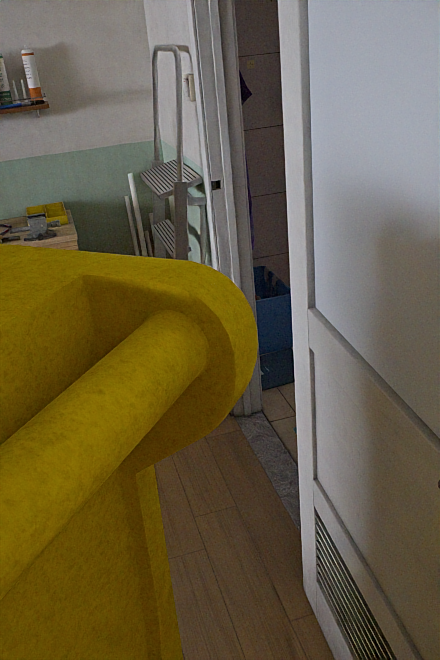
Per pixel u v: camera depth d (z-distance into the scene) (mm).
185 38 2156
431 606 993
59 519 396
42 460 398
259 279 3396
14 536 362
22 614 572
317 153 1139
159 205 2734
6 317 514
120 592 735
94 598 683
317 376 1360
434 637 1003
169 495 2243
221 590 1849
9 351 514
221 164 2191
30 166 2871
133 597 766
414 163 812
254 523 2082
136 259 616
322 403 1360
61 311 569
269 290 3357
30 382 542
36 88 2672
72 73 2763
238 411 2640
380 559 1182
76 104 2819
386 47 828
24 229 2511
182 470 2363
